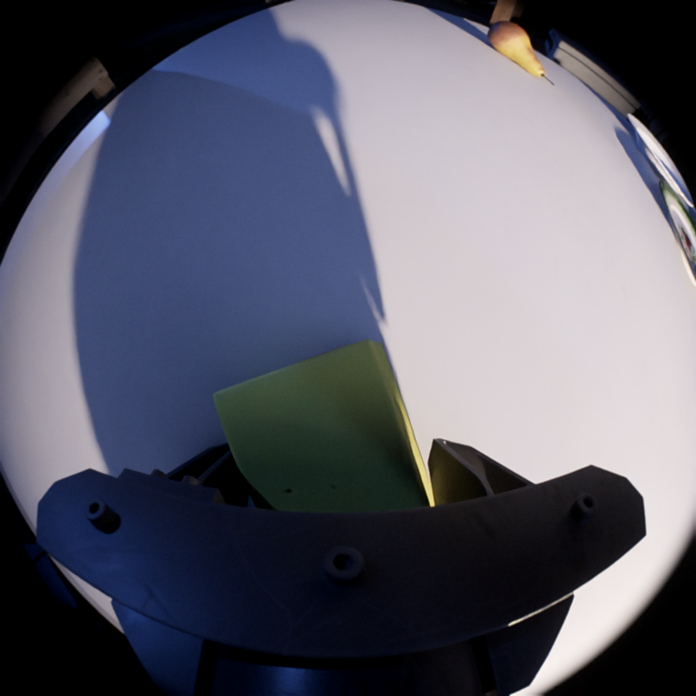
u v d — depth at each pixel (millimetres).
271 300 126
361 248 129
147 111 152
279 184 134
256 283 127
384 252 129
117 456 116
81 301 126
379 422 80
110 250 130
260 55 160
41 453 112
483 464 82
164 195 135
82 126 460
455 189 135
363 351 82
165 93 156
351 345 83
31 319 125
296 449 79
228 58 162
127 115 154
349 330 125
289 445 79
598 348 125
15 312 126
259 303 126
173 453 117
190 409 120
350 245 129
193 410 120
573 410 121
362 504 77
